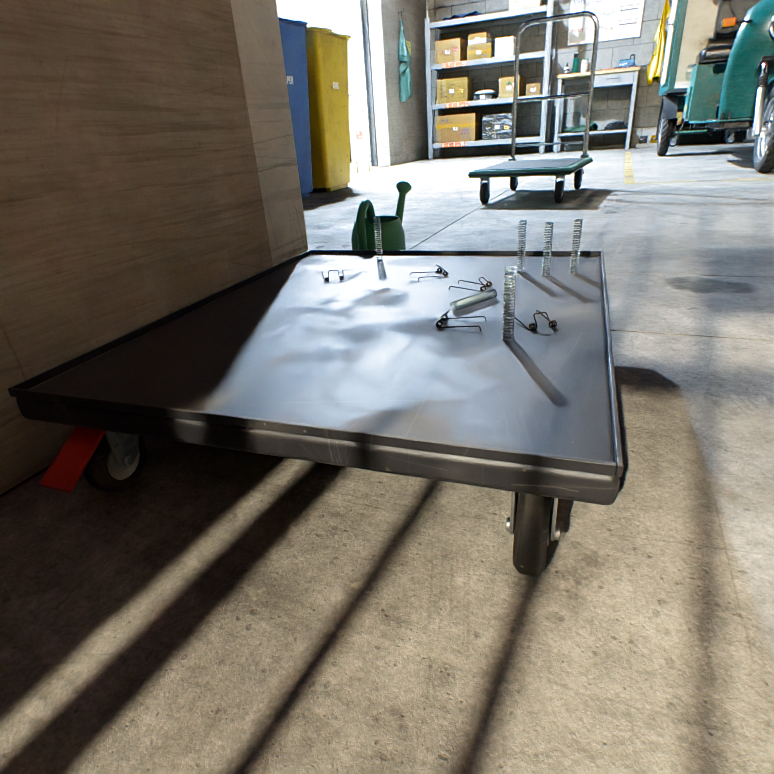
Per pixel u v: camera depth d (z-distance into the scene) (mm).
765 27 2978
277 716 344
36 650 402
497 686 352
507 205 2508
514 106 2919
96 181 660
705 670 353
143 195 728
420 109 7097
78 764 325
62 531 529
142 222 732
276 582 449
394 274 864
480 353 536
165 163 757
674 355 818
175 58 753
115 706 357
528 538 399
